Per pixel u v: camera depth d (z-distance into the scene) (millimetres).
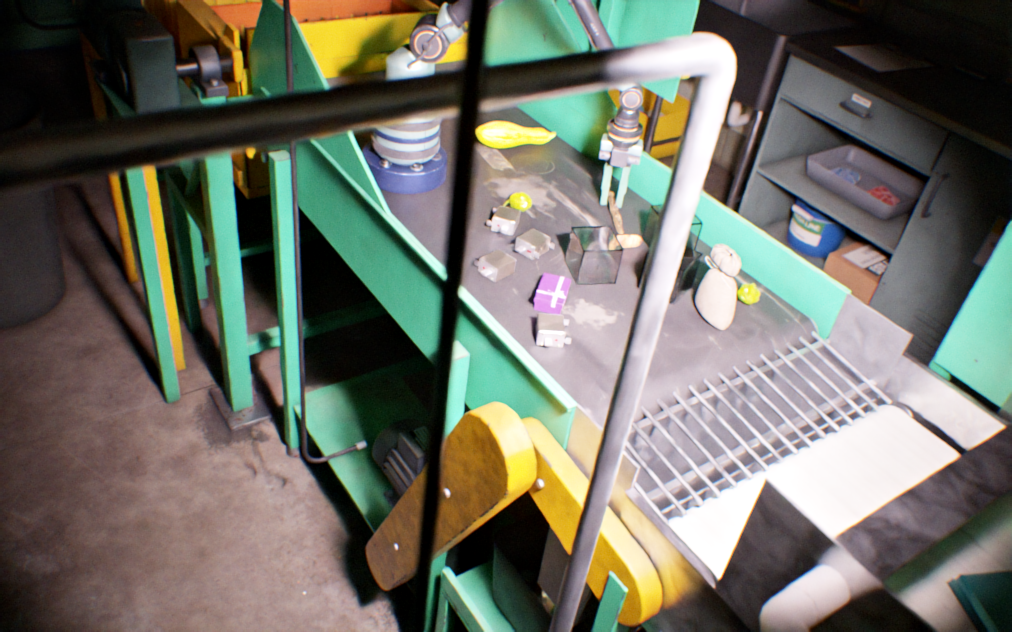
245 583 2041
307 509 2235
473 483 1293
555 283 1488
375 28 2064
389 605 2042
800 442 1393
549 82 534
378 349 2773
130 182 2024
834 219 3259
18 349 2570
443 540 1457
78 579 1995
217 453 2347
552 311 1458
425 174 1707
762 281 1636
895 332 1425
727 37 3212
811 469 1305
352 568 2110
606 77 559
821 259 3378
